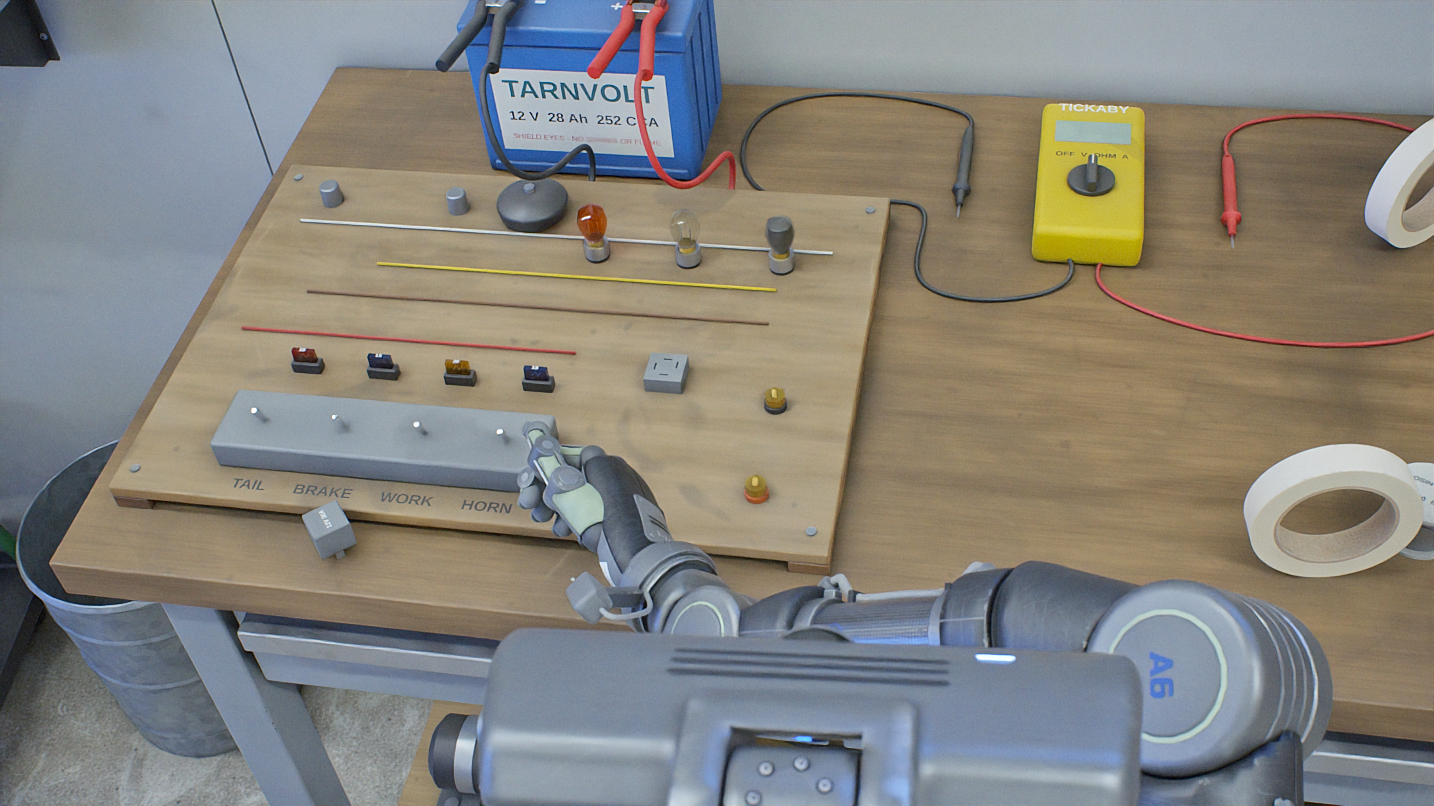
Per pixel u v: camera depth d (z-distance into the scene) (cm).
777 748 48.5
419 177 148.7
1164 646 73.3
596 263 138.5
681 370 126.9
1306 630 76.9
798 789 46.6
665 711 50.7
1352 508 117.4
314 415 124.8
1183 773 72.1
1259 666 70.8
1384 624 110.4
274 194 152.5
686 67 140.2
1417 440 121.3
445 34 162.4
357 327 135.3
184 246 191.7
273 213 146.6
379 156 155.3
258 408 123.5
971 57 153.3
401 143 156.5
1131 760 48.5
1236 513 117.9
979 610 82.0
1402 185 128.7
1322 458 106.6
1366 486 106.4
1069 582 80.0
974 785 48.2
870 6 151.2
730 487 120.1
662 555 100.1
